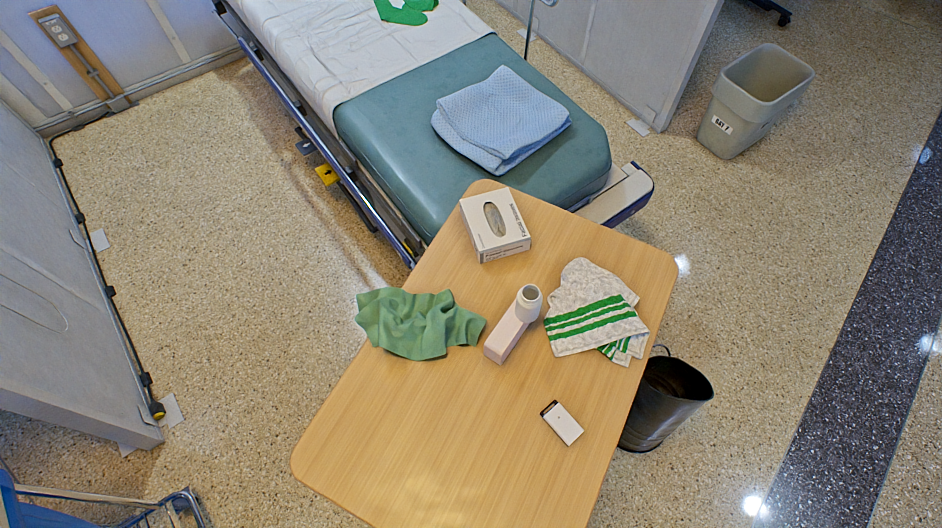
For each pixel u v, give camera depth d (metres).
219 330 1.948
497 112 1.501
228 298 2.017
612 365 0.984
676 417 1.390
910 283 2.084
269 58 1.864
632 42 2.334
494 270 1.089
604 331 0.981
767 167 2.394
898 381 1.874
